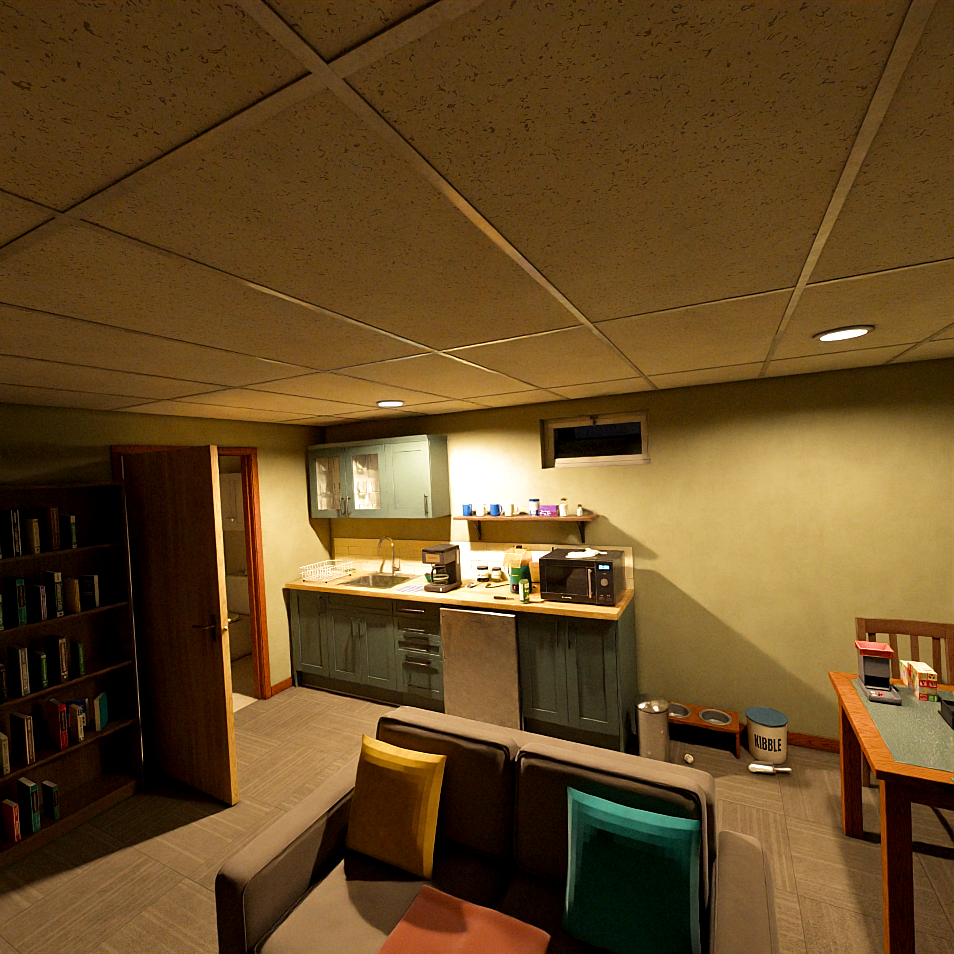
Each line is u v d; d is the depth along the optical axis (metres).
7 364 1.818
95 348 1.664
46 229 0.879
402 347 1.849
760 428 3.035
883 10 0.525
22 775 2.602
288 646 4.221
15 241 0.916
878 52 0.580
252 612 3.994
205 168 0.735
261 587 3.983
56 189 0.769
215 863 2.312
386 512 4.012
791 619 3.004
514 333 1.730
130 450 3.141
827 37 0.556
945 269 1.306
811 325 1.818
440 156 0.733
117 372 2.032
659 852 1.350
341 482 4.220
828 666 2.928
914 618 2.735
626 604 3.167
